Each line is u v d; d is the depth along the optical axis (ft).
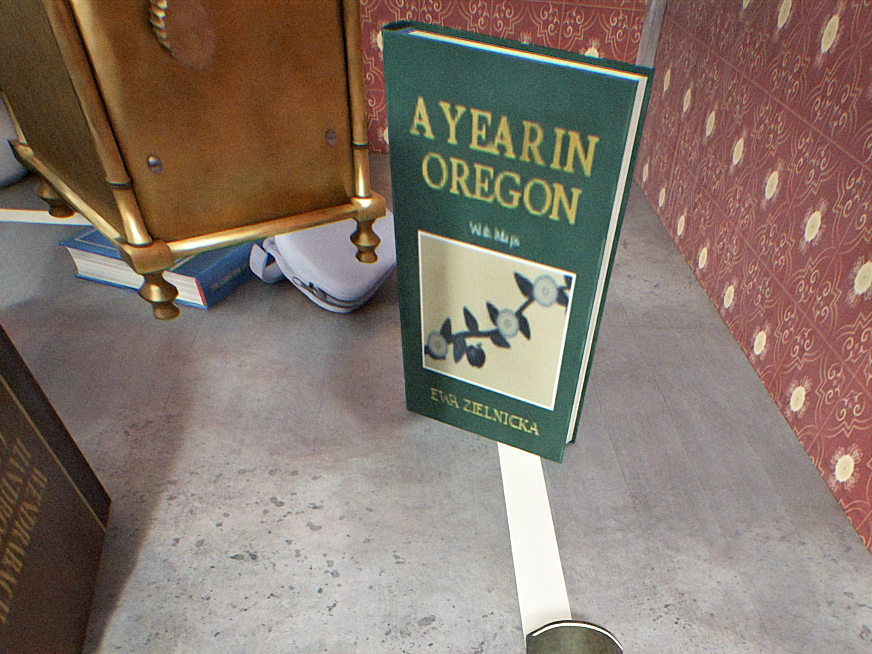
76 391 1.475
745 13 1.775
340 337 1.721
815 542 1.346
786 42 1.583
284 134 0.463
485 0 2.325
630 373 1.721
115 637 1.056
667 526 1.341
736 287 1.873
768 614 1.206
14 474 0.913
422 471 1.391
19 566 0.887
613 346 1.807
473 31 2.394
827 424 1.466
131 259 0.436
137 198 0.425
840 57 1.383
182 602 1.113
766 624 1.189
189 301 1.758
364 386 1.581
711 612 1.197
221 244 0.473
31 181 2.221
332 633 1.097
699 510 1.382
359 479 1.358
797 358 1.576
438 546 1.250
